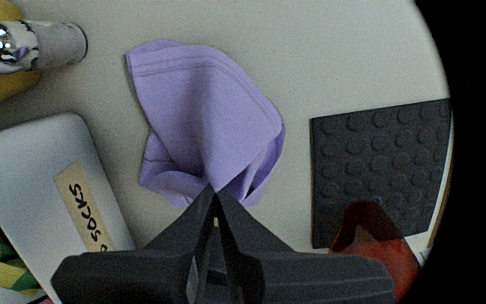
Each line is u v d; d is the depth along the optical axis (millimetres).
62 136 213
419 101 184
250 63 203
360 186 222
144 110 218
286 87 205
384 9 164
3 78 184
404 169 206
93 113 251
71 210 206
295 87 203
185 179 159
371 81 188
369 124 198
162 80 202
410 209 221
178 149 221
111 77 232
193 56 188
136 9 202
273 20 186
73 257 50
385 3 162
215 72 162
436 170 199
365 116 196
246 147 125
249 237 73
